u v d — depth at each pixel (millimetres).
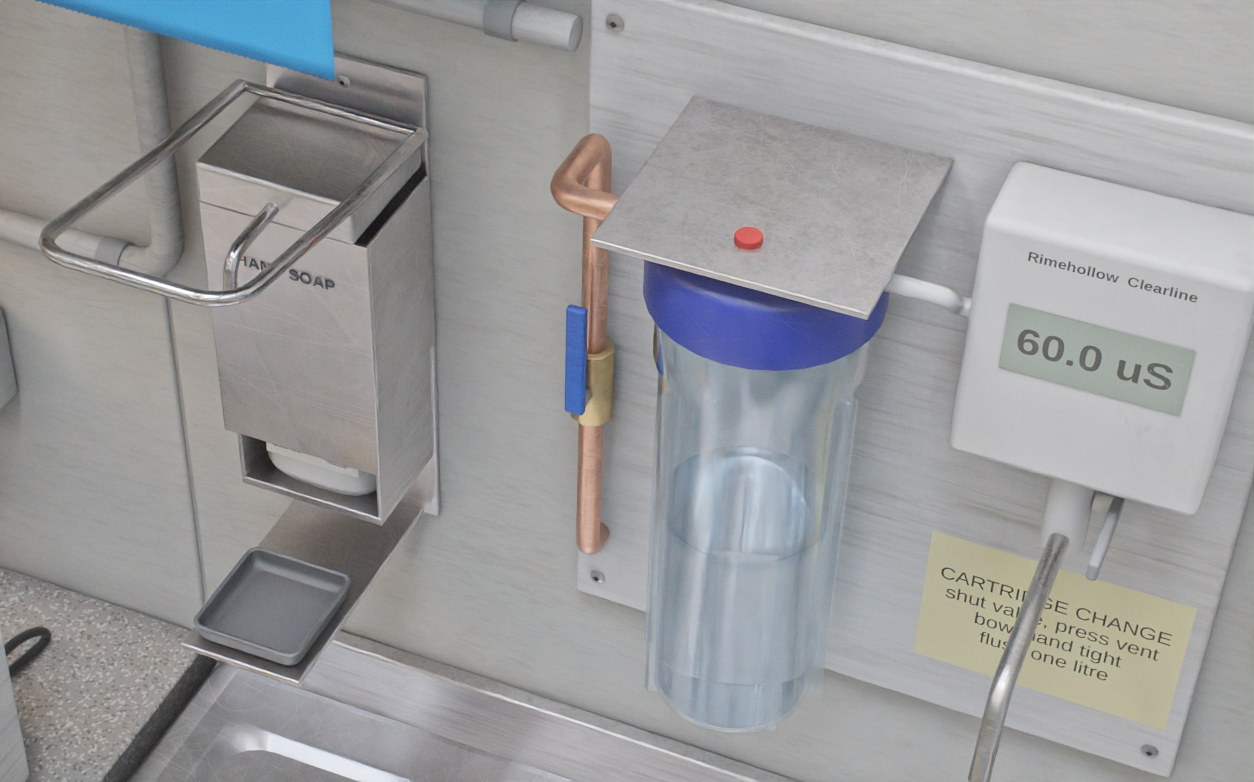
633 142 1232
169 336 1492
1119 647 1319
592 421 1330
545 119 1264
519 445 1427
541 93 1254
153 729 1616
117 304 1490
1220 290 1080
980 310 1139
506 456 1438
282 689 1640
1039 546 1296
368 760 1593
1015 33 1122
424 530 1510
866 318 1066
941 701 1401
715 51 1177
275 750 1605
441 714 1596
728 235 1107
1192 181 1119
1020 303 1128
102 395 1551
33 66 1389
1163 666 1315
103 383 1543
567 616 1508
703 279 1106
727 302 1098
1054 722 1375
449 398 1426
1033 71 1131
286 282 1297
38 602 1683
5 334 1541
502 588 1516
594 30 1198
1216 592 1268
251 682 1644
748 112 1188
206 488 1569
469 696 1572
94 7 1059
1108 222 1105
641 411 1350
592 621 1501
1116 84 1118
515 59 1247
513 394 1402
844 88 1161
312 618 1406
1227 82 1096
